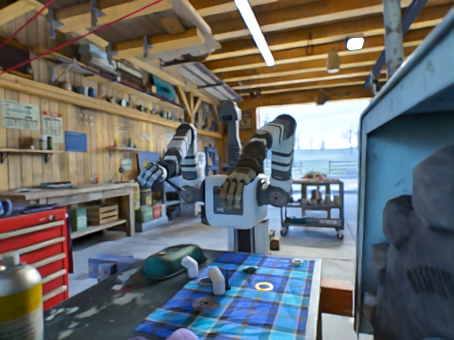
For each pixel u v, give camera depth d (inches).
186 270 31.09
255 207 46.61
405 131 22.98
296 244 151.12
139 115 221.95
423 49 9.53
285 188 43.69
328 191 204.55
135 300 24.43
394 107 13.97
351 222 202.02
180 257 31.15
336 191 414.74
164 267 29.34
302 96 371.82
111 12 94.20
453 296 9.34
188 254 32.23
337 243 150.93
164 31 116.37
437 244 10.14
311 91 375.40
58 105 158.37
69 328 20.32
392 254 16.76
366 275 27.95
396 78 12.80
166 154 39.46
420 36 218.94
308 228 187.11
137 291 26.19
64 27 103.46
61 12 97.90
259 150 30.01
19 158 136.98
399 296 15.87
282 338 18.56
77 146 170.28
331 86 367.10
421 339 14.64
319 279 27.95
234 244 55.65
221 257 35.26
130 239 169.28
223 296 24.73
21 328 13.54
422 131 22.61
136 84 227.45
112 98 194.31
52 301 67.07
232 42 232.68
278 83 327.53
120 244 158.76
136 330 19.88
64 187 142.71
